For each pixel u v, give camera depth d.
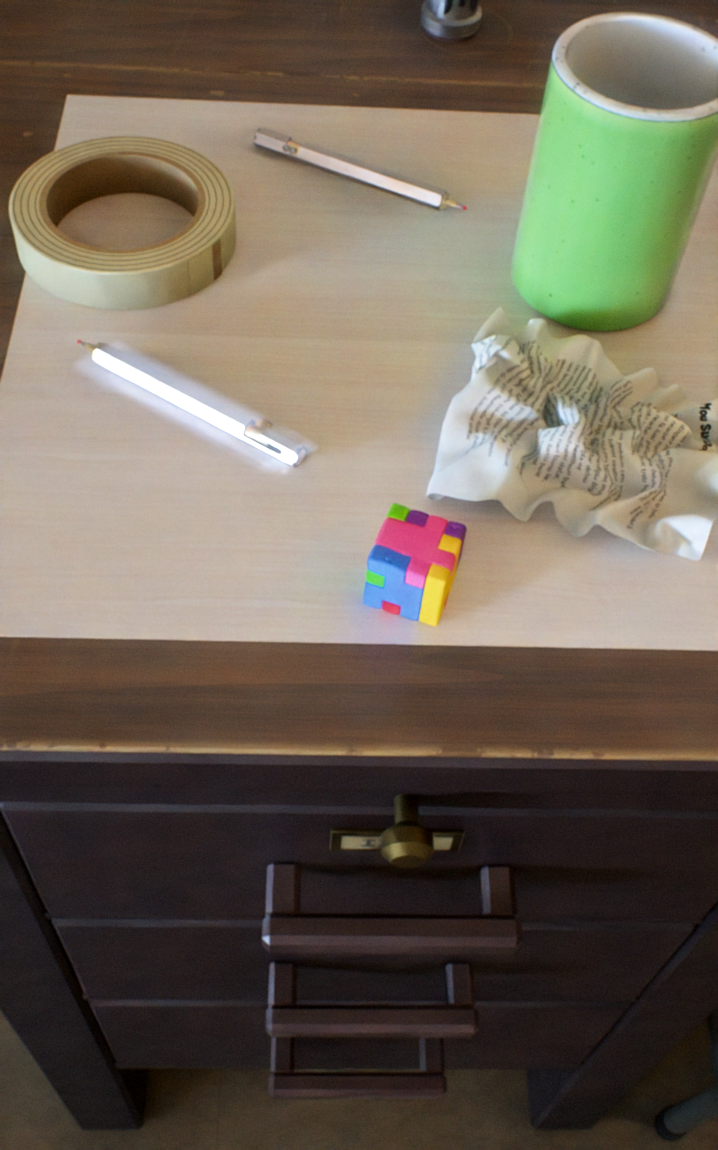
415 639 0.487
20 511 0.514
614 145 0.513
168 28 0.744
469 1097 1.118
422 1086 0.803
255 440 0.538
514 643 0.488
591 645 0.490
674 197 0.535
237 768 0.460
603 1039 0.856
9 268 0.606
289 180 0.659
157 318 0.589
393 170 0.670
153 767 0.459
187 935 0.653
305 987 0.734
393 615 0.493
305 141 0.681
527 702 0.473
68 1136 1.080
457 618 0.494
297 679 0.474
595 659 0.487
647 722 0.471
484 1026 0.811
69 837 0.542
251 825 0.534
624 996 0.757
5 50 0.720
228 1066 0.903
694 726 0.471
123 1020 0.789
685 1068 1.144
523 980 0.727
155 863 0.569
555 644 0.489
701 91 0.552
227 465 0.536
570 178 0.537
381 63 0.734
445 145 0.686
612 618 0.498
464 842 0.552
